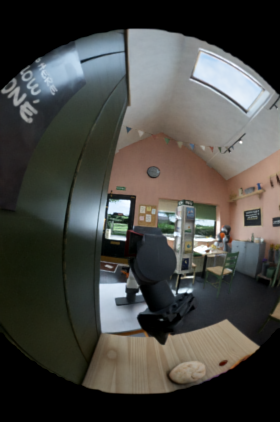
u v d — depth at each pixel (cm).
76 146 12.2
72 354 5.3
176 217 153.4
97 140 18.2
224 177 317.8
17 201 5.2
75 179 13.8
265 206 157.8
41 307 5.8
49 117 5.7
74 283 13.8
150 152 327.5
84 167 15.7
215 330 18.3
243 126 132.2
